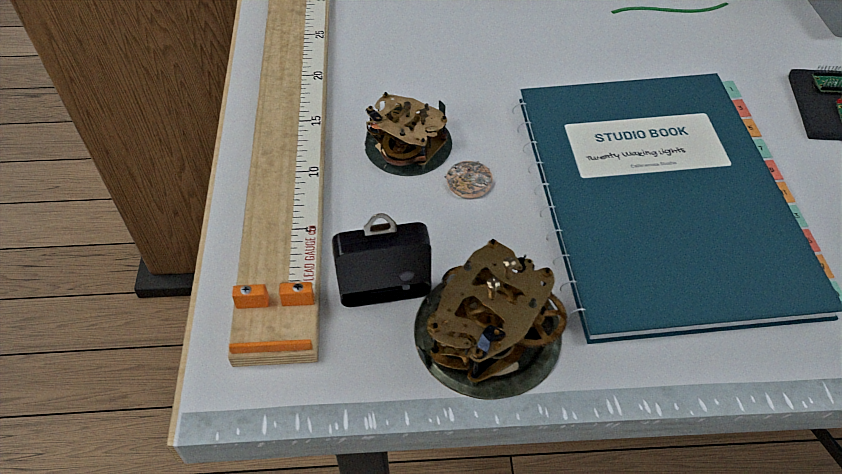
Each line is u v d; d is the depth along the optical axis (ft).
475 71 1.939
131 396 4.053
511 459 3.833
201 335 1.455
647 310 1.445
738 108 1.808
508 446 3.876
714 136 1.737
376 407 1.361
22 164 5.110
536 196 1.675
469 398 1.372
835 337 1.452
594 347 1.438
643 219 1.585
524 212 1.646
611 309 1.447
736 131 1.747
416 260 1.403
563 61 1.963
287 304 1.442
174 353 4.214
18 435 3.922
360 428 1.336
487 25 2.058
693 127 1.756
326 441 1.341
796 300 1.460
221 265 1.559
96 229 4.762
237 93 1.887
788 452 3.860
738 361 1.420
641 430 1.384
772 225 1.575
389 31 2.042
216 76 3.271
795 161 1.739
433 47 2.000
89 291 4.472
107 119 3.431
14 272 4.558
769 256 1.525
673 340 1.448
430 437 1.355
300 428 1.337
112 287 4.489
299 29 1.984
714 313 1.441
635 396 1.375
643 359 1.422
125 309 4.394
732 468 3.808
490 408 1.360
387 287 1.457
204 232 1.614
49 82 5.626
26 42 5.915
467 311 1.379
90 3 2.957
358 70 1.942
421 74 1.932
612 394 1.377
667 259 1.520
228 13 3.025
